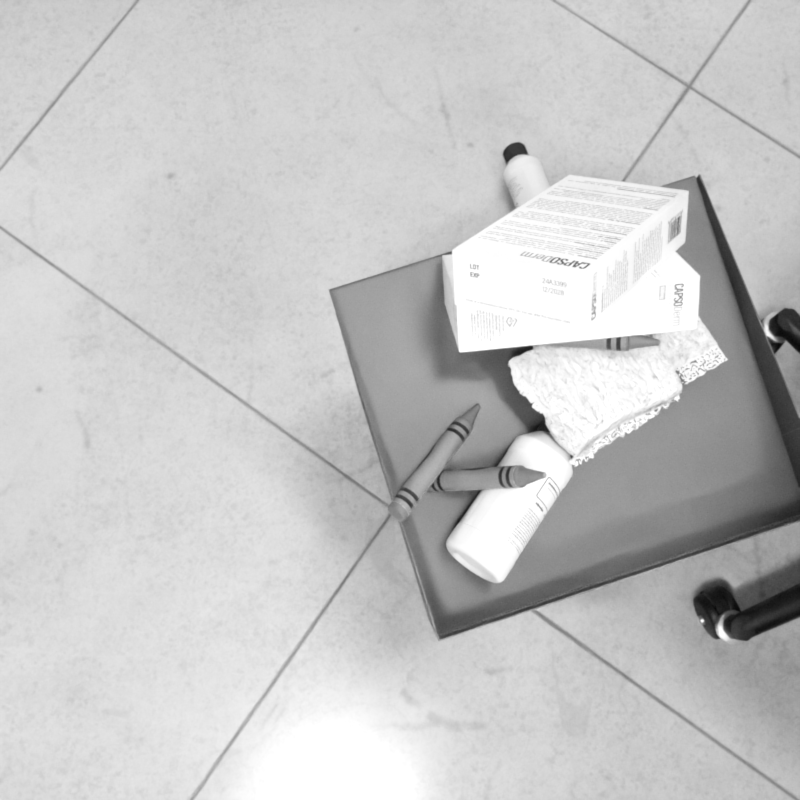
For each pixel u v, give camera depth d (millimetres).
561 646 1075
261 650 1076
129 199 1168
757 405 705
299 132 1181
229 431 1118
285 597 1086
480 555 632
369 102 1187
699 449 702
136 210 1165
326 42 1201
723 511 700
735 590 1084
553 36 1201
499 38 1201
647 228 604
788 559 1089
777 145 1174
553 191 665
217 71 1196
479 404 699
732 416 704
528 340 627
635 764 1053
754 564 1089
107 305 1146
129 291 1148
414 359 700
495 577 641
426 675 1070
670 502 699
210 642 1078
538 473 618
